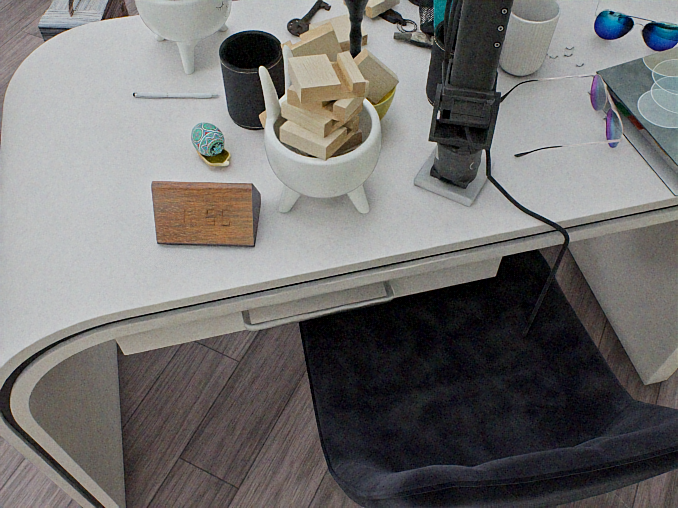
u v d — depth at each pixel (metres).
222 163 0.924
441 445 1.006
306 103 0.766
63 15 1.895
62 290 0.839
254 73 0.901
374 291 0.951
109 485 1.304
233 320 0.922
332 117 0.762
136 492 1.416
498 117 0.998
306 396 1.540
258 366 1.586
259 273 0.836
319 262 0.846
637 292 1.502
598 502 1.397
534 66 1.026
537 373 1.077
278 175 0.823
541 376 1.073
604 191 0.911
